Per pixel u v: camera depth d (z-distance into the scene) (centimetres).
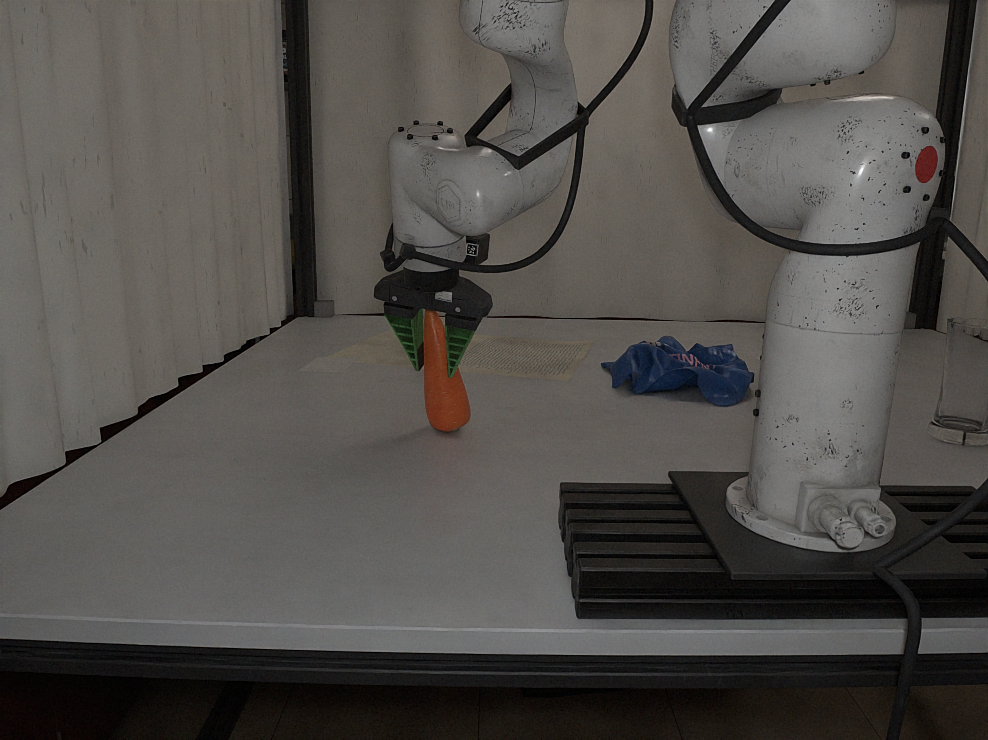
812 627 48.5
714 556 50.6
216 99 118.1
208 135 113.3
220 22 117.2
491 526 62.9
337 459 77.8
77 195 79.9
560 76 59.6
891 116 43.7
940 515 56.8
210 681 150.0
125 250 90.9
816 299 47.8
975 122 151.2
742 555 49.0
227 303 126.0
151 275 97.0
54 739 107.3
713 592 49.4
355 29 155.5
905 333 159.1
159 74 99.3
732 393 103.5
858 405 48.4
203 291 115.7
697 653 48.4
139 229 94.3
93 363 84.4
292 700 145.2
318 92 157.1
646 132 161.0
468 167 60.4
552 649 48.3
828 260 46.8
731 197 54.2
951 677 50.2
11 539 58.1
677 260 166.1
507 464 77.4
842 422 48.8
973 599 49.0
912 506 59.2
